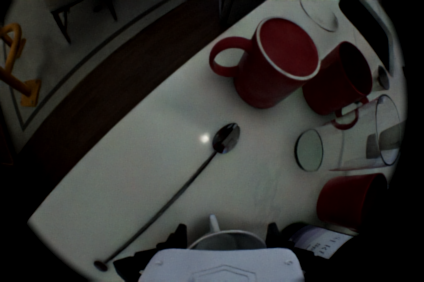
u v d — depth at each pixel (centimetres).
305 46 18.2
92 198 19.9
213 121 24.6
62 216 18.1
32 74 118.5
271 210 21.2
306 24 32.3
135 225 19.4
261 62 17.8
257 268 7.5
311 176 23.0
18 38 87.1
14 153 94.7
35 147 100.8
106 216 19.4
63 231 17.2
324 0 36.9
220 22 141.6
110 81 122.2
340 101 20.5
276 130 24.9
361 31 56.6
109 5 119.1
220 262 8.7
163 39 135.5
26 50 125.4
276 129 24.9
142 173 21.8
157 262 8.8
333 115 26.4
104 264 16.1
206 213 20.8
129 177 21.5
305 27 32.0
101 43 131.3
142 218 19.9
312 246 12.3
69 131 108.5
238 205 21.3
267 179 22.6
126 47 131.4
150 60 129.2
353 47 19.9
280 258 8.1
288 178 22.8
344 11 58.2
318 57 17.7
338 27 33.9
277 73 16.9
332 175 23.1
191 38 137.4
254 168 23.0
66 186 19.9
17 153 95.9
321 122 25.8
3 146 78.5
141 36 135.2
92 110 114.8
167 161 22.6
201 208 21.0
